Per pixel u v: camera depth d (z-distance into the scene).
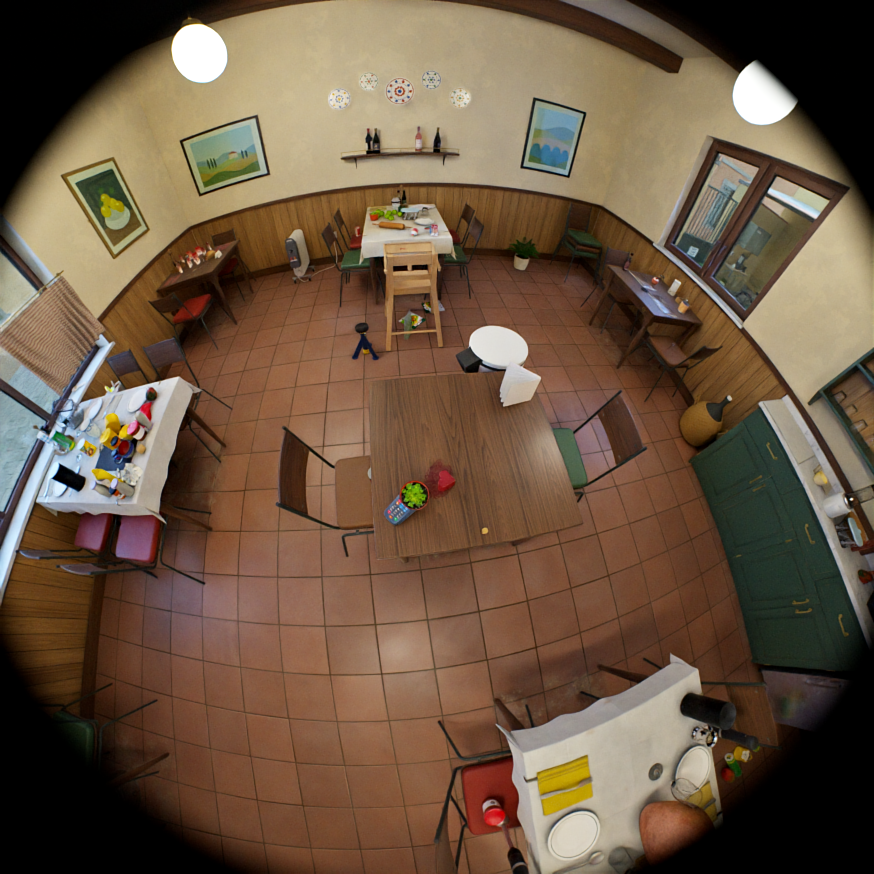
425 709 1.144
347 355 2.461
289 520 1.687
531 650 1.335
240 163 1.959
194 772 0.696
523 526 1.010
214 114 1.417
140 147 1.232
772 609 1.017
